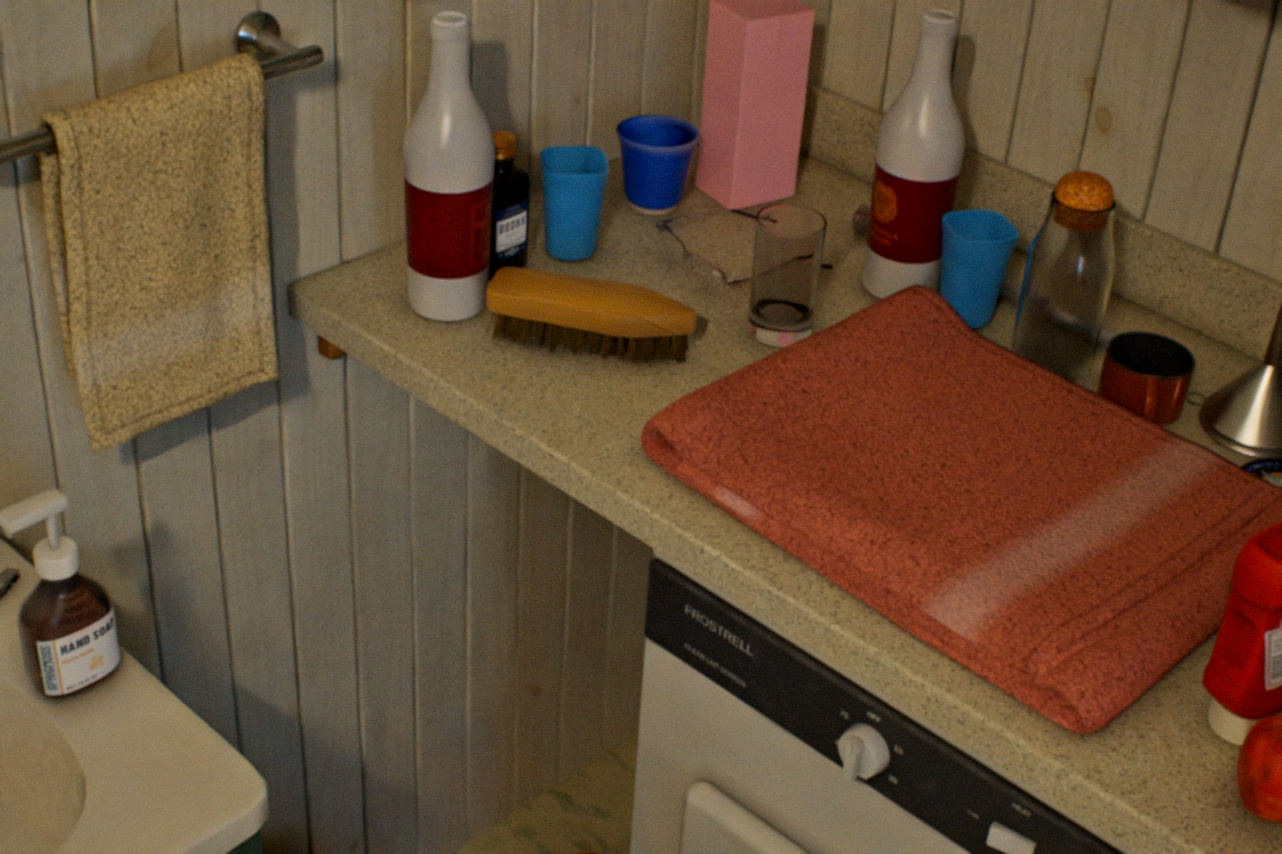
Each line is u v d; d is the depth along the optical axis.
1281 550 1.192
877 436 1.518
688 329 1.631
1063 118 1.805
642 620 2.476
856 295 1.783
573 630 2.362
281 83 1.629
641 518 1.478
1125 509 1.452
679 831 1.670
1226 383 1.689
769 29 1.819
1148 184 1.766
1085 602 1.344
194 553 1.802
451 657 2.193
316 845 2.157
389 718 2.154
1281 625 1.205
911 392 1.578
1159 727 1.287
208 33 1.546
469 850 2.386
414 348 1.652
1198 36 1.664
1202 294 1.745
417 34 1.723
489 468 2.090
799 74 1.872
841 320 1.741
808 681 1.455
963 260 1.689
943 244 1.717
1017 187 1.854
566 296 1.634
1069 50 1.770
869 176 1.989
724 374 1.647
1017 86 1.833
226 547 1.833
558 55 1.878
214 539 1.815
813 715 1.466
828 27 1.980
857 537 1.400
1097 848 1.297
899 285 1.759
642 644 2.503
